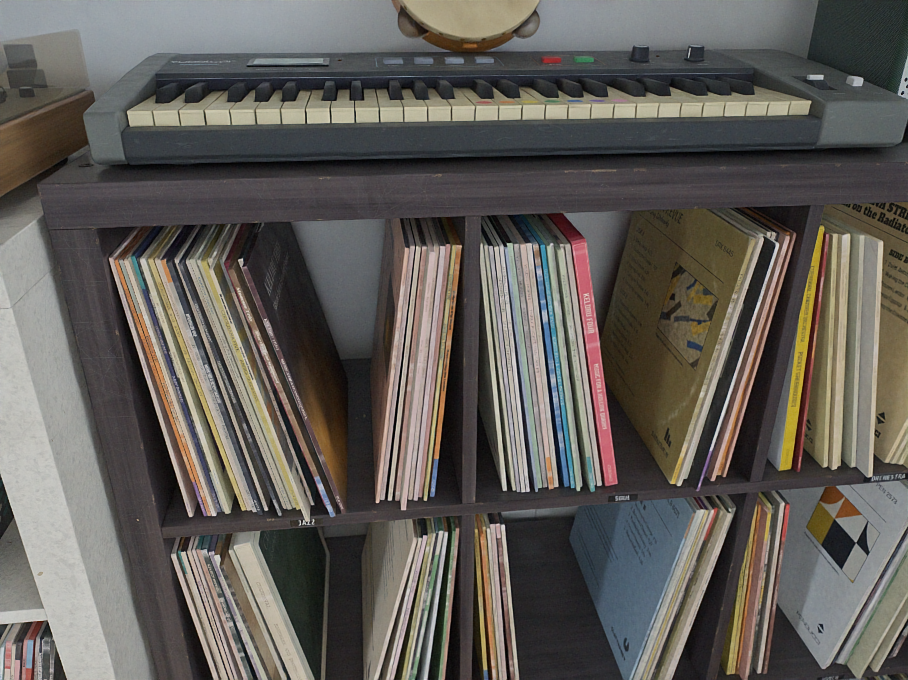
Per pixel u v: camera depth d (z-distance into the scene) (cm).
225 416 78.2
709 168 71.9
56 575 73.7
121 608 83.5
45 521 70.8
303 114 70.7
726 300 80.5
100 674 80.1
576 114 73.9
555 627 116.0
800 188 74.0
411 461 85.1
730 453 89.6
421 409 81.7
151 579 85.3
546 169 70.6
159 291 72.9
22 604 76.1
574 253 75.4
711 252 84.4
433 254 72.0
